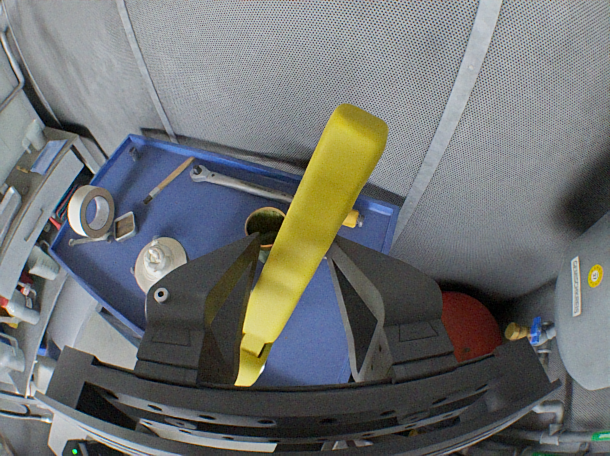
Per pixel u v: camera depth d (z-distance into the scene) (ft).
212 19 1.154
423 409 0.188
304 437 0.208
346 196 0.325
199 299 0.228
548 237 1.469
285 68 1.331
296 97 1.483
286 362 1.339
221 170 2.020
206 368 0.214
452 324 2.144
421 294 0.237
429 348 0.209
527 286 2.079
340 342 1.392
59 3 1.006
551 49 0.613
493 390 0.189
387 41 1.004
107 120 2.450
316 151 0.308
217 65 1.442
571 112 0.764
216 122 1.914
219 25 1.183
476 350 1.976
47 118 3.140
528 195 1.310
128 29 1.281
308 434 0.211
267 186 1.930
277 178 1.944
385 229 1.742
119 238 1.664
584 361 0.566
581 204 1.093
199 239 1.723
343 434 0.210
